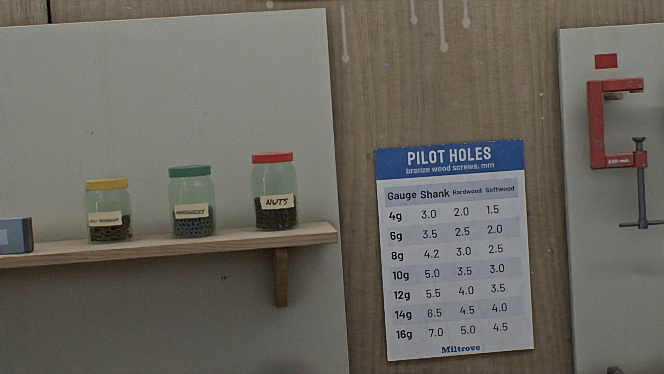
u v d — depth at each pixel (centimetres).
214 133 206.8
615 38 212.3
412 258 213.2
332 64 210.0
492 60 212.6
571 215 213.7
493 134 213.5
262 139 207.6
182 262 207.8
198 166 196.1
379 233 212.8
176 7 206.8
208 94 206.2
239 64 206.4
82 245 196.2
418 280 213.6
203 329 208.9
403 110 211.7
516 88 213.4
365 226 212.5
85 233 205.9
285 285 201.7
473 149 213.0
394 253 212.9
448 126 212.7
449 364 215.6
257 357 210.1
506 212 214.3
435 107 212.2
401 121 211.8
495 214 214.1
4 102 203.1
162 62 205.1
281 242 192.0
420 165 212.2
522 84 213.4
